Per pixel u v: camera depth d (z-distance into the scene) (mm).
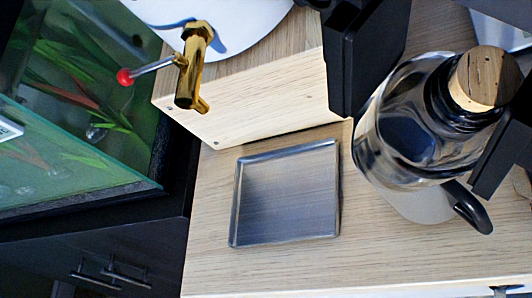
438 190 405
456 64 113
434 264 453
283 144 615
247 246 567
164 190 734
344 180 545
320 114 571
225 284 568
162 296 1321
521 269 412
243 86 531
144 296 1343
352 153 428
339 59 117
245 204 602
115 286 1045
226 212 615
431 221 460
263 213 582
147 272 1012
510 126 95
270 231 565
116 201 784
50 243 914
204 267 595
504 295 477
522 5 57
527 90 96
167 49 602
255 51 512
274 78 514
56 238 867
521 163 115
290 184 579
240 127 610
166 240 834
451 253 450
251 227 582
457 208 437
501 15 60
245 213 596
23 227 919
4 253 1021
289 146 593
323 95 536
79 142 614
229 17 472
